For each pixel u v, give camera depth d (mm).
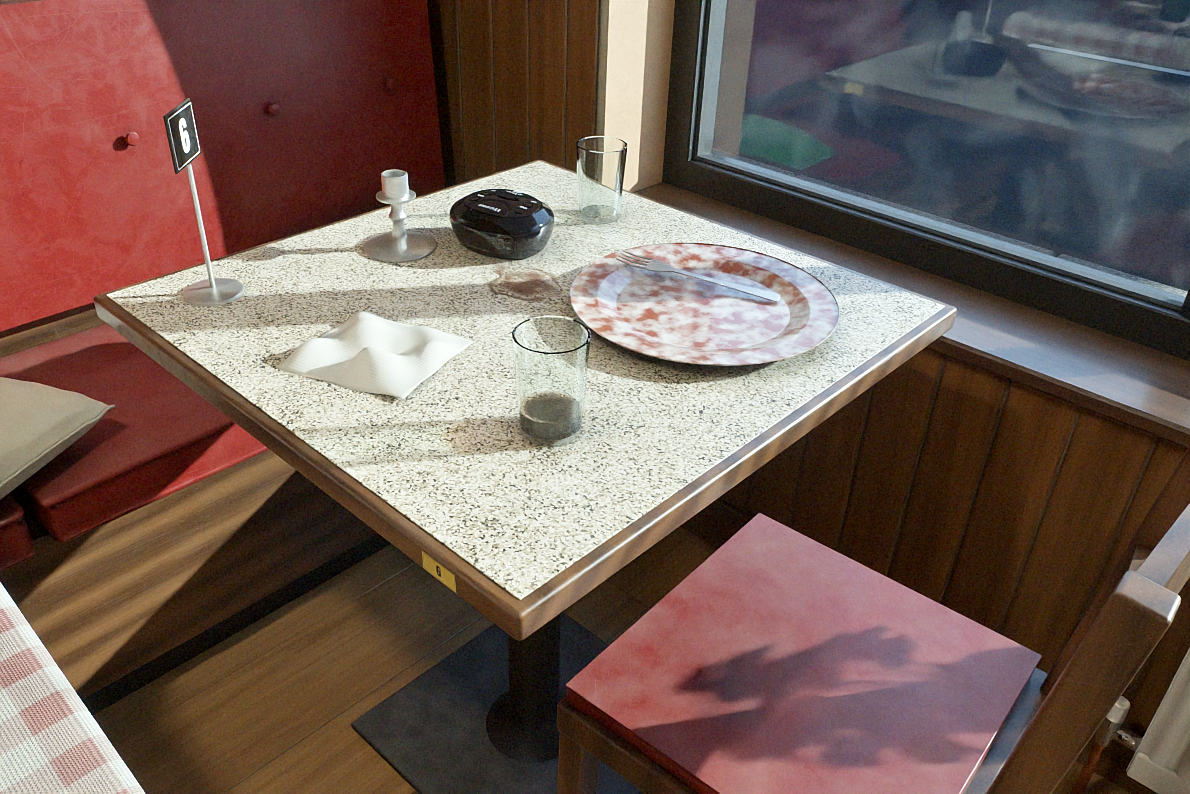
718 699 979
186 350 985
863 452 1554
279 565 1603
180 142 988
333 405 908
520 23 1719
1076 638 979
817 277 1178
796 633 1058
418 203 1341
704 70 1707
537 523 773
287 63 1628
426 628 1669
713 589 1112
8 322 1447
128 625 1428
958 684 1005
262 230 1702
